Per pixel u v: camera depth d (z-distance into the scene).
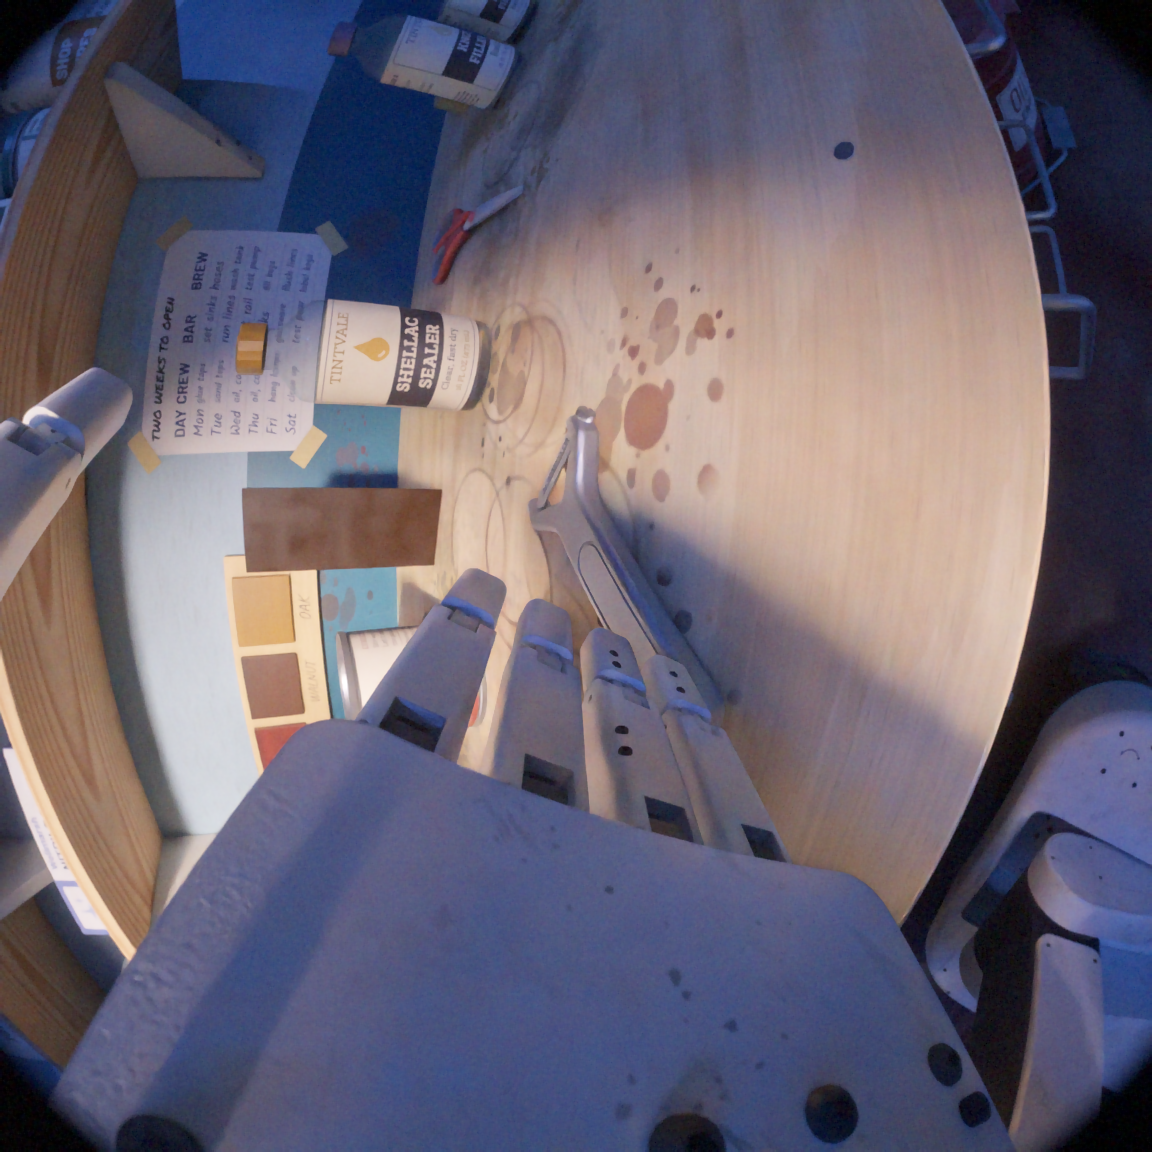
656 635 0.159
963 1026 0.502
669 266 0.161
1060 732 0.343
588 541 0.189
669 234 0.159
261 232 0.390
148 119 0.189
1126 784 0.239
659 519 0.178
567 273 0.222
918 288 0.087
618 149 0.177
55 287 0.194
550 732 0.072
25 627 0.208
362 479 0.536
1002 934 0.265
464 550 0.358
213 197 0.340
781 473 0.132
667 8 0.128
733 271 0.137
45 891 0.285
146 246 0.311
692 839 0.062
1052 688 0.544
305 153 0.384
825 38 0.078
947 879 0.665
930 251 0.081
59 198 0.146
